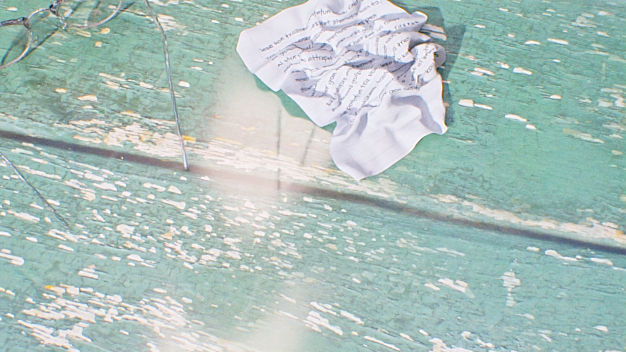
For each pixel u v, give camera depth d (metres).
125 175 0.636
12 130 0.654
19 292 0.607
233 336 0.588
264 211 0.620
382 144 0.629
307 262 0.604
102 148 0.645
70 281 0.608
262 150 0.637
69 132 0.651
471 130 0.634
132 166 0.638
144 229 0.619
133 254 0.613
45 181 0.637
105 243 0.617
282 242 0.610
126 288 0.604
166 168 0.636
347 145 0.631
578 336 0.575
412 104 0.641
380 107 0.622
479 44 0.660
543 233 0.603
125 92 0.661
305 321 0.589
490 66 0.653
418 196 0.618
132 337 0.591
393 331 0.583
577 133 0.629
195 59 0.668
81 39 0.680
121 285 0.605
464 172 0.622
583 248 0.597
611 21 0.661
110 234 0.619
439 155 0.628
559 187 0.614
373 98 0.639
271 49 0.667
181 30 0.679
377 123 0.634
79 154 0.644
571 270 0.592
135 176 0.635
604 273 0.590
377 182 0.623
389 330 0.584
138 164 0.638
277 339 0.585
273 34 0.671
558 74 0.647
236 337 0.587
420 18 0.655
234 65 0.665
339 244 0.608
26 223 0.626
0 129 0.655
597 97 0.638
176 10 0.686
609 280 0.588
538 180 0.617
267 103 0.651
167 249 0.613
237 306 0.595
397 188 0.621
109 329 0.594
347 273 0.600
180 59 0.669
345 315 0.589
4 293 0.607
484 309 0.585
